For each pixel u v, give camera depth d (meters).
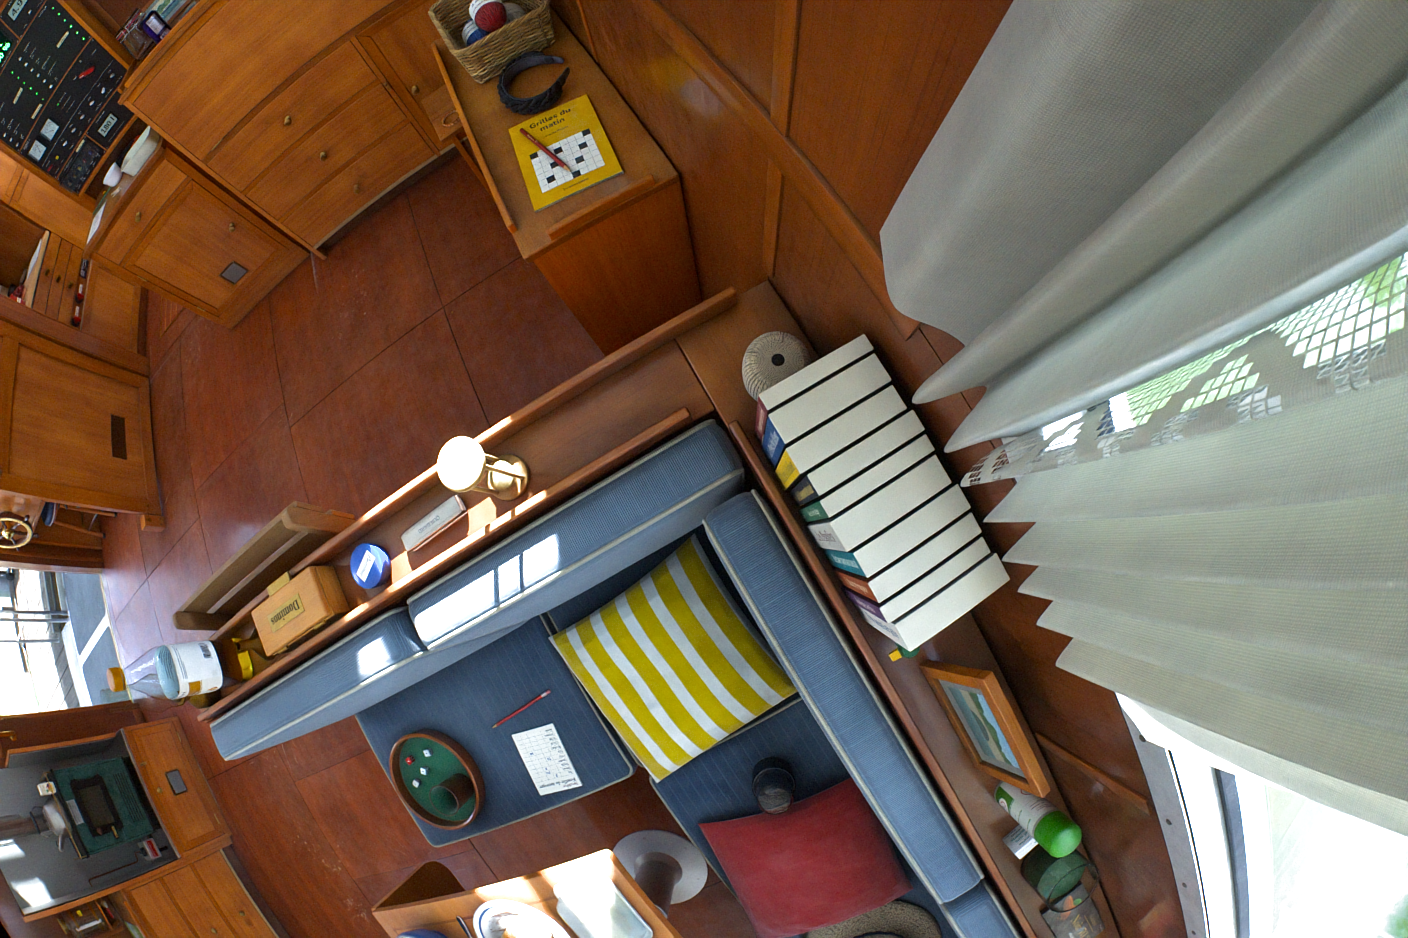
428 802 0.904
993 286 0.243
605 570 0.742
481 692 0.958
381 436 1.510
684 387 0.620
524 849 1.273
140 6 0.429
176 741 1.222
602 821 1.294
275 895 1.164
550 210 0.736
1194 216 0.097
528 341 1.549
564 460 0.609
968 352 0.219
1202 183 0.077
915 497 0.418
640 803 1.305
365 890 1.211
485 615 0.571
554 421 0.617
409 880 0.761
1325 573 0.073
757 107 0.381
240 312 1.589
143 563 1.441
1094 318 0.189
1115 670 0.223
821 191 0.372
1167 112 0.098
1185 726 0.190
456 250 1.618
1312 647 0.079
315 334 1.587
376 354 1.561
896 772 0.526
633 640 0.876
